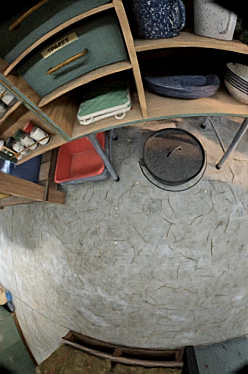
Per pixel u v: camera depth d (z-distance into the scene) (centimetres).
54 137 35.5
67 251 74.6
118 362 34.6
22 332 69.4
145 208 67.1
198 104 24.2
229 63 15.6
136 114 28.4
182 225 59.6
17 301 80.2
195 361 22.9
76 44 10.7
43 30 6.5
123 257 64.3
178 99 26.1
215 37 7.3
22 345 54.7
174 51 26.3
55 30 6.4
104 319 56.8
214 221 54.7
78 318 60.9
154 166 55.3
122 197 72.2
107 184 76.8
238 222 49.9
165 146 55.5
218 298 42.6
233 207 52.6
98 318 57.9
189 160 51.0
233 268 44.8
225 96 22.3
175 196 63.9
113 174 66.3
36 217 89.8
